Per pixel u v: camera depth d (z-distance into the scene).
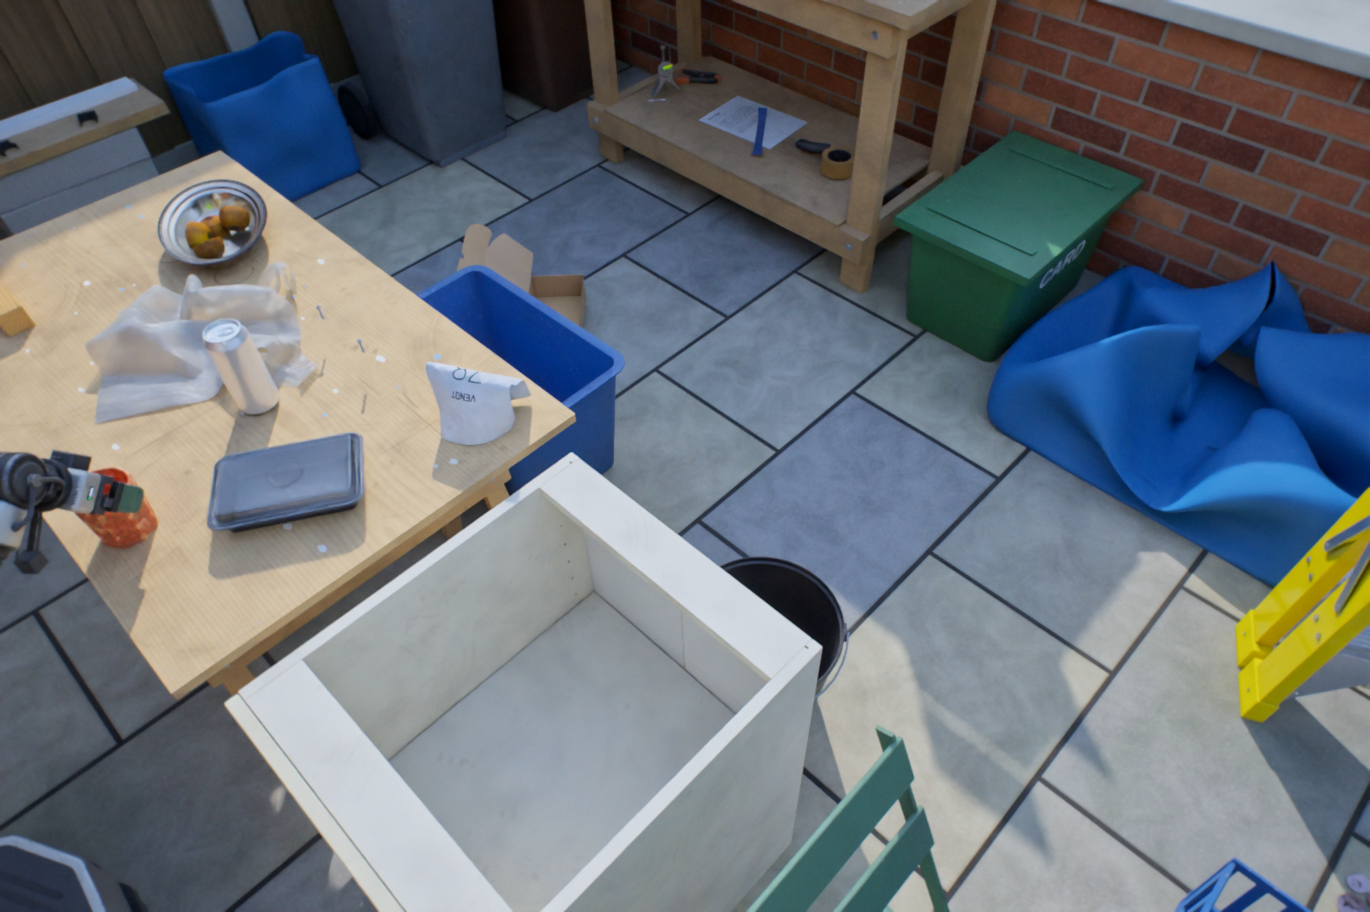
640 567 1.293
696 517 2.261
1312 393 2.228
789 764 1.406
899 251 2.952
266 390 1.489
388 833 1.059
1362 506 1.655
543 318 2.261
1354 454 2.146
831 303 2.789
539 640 1.619
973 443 2.399
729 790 1.234
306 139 3.109
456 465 1.429
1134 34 2.391
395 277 2.926
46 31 2.773
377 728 1.416
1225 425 2.417
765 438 2.429
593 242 3.025
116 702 1.972
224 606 1.269
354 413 1.510
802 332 2.705
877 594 2.100
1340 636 1.635
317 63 3.049
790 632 1.218
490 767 1.469
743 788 1.282
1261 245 2.457
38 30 2.758
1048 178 2.567
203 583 1.295
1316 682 1.743
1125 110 2.512
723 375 2.592
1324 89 2.167
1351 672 1.693
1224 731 1.868
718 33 3.400
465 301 2.397
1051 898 1.669
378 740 1.435
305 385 1.557
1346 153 2.207
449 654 1.454
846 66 3.077
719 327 2.729
